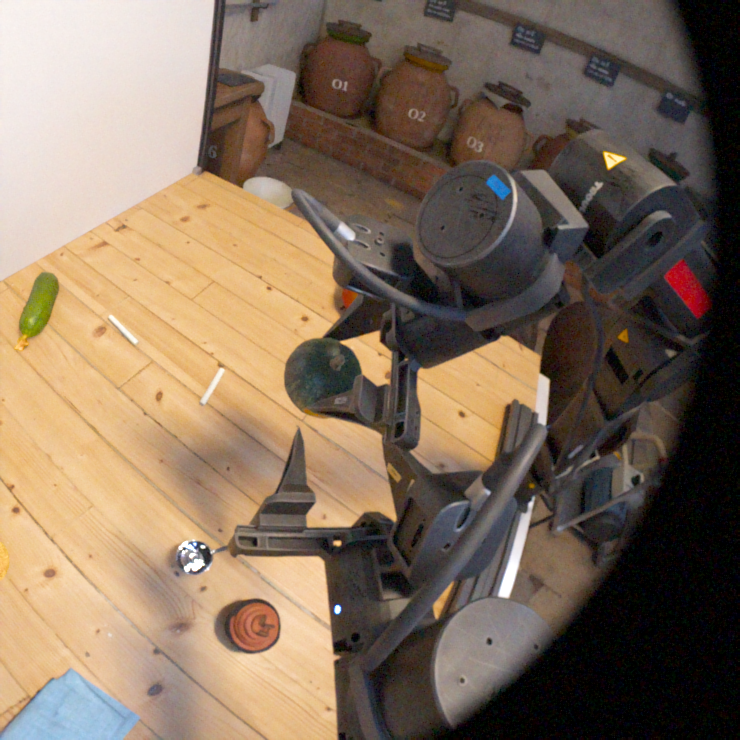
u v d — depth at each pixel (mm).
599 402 217
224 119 1520
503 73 2015
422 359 216
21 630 340
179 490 483
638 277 118
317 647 296
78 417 578
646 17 1068
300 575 372
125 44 732
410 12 2375
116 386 620
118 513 462
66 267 835
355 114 2785
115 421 572
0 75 594
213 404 587
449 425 497
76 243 893
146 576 393
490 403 509
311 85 2802
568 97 1692
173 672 297
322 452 504
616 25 1251
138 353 669
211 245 880
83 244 890
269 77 2305
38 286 731
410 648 84
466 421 495
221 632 330
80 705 264
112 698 275
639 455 771
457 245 158
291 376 310
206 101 993
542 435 83
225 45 2257
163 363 651
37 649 322
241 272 812
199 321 718
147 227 933
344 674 109
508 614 70
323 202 2332
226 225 933
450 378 565
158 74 834
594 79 1500
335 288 763
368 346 645
